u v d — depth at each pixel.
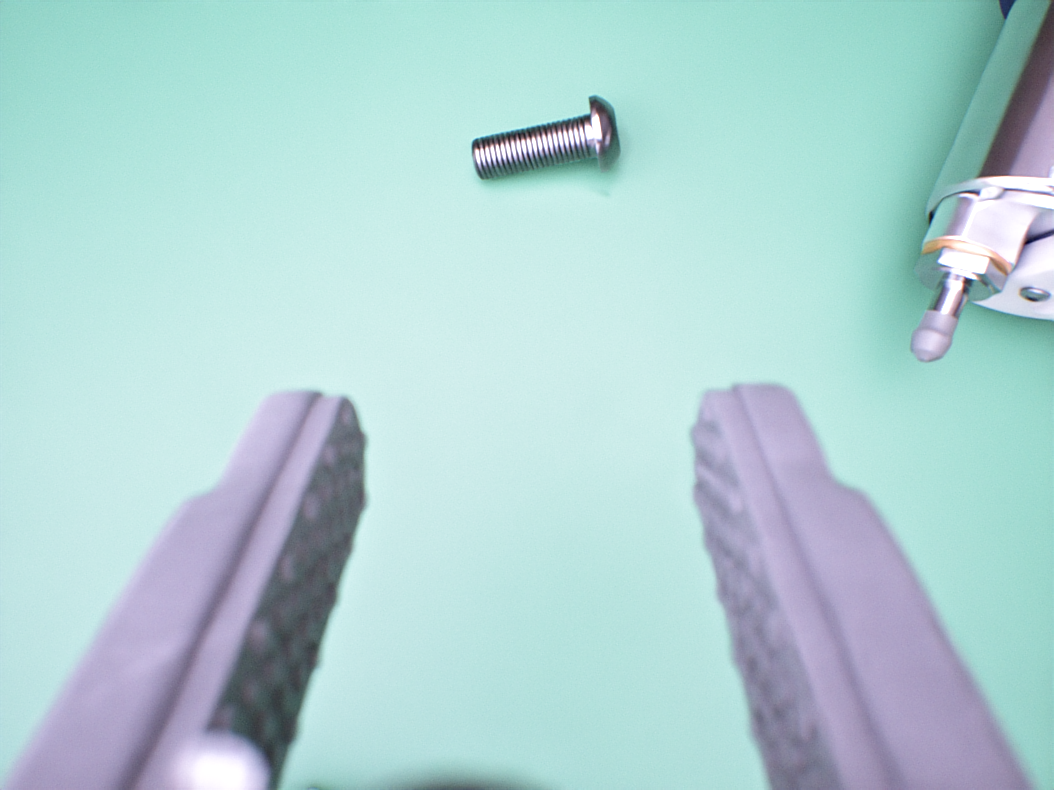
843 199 0.227
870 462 0.215
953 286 0.191
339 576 0.091
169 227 0.238
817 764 0.056
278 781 0.070
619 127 0.234
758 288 0.224
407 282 0.231
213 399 0.229
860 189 0.227
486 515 0.219
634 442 0.219
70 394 0.231
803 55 0.234
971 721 0.054
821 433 0.217
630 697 0.209
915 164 0.227
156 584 0.067
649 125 0.234
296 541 0.076
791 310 0.223
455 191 0.234
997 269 0.187
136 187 0.241
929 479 0.213
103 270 0.237
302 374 0.228
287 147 0.240
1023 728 0.202
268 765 0.067
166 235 0.237
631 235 0.229
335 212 0.235
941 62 0.232
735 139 0.232
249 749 0.062
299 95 0.242
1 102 0.248
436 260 0.231
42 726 0.056
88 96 0.246
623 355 0.223
